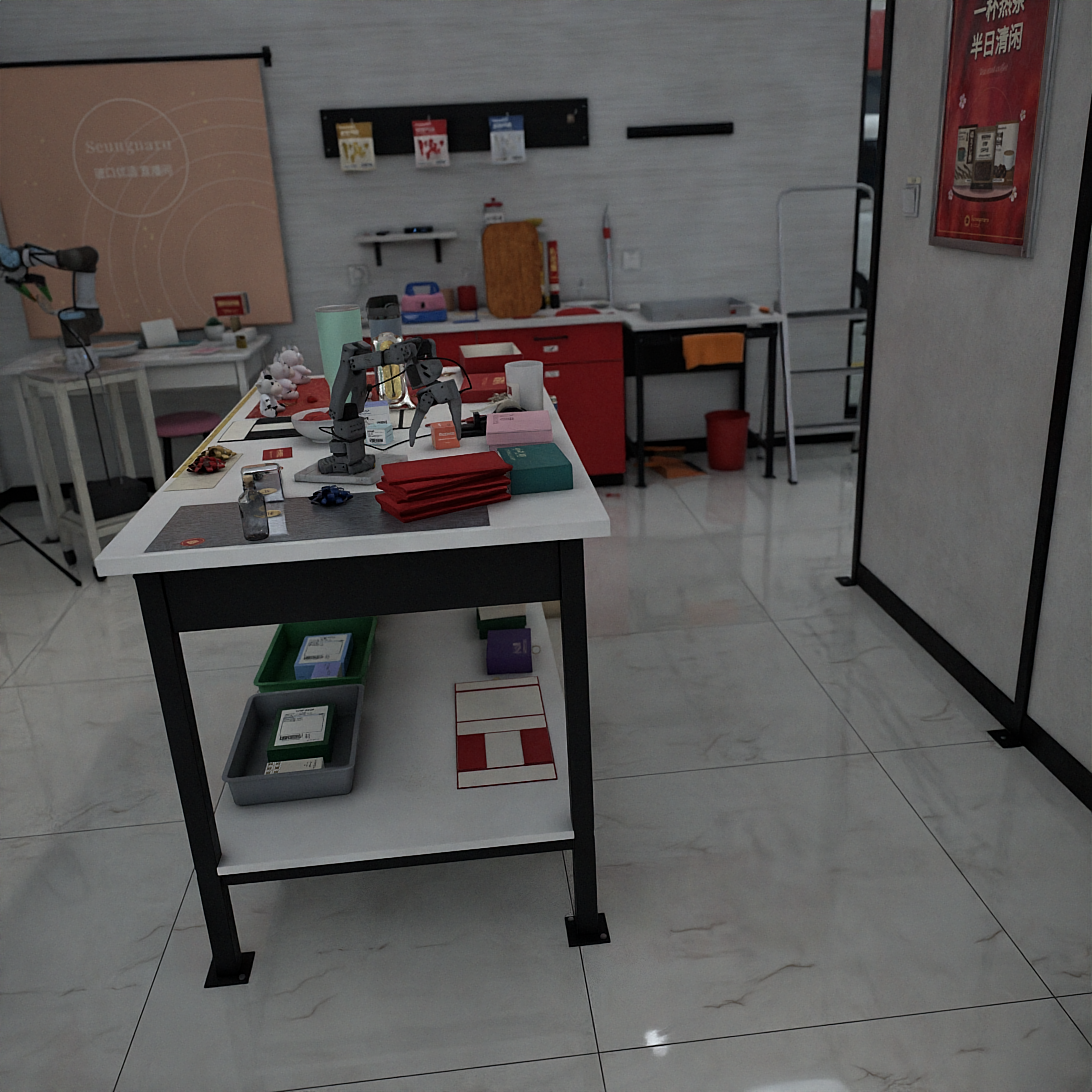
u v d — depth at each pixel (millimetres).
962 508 2715
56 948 1975
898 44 2871
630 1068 1648
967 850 2125
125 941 1985
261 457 2076
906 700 2724
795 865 2105
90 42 4293
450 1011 1779
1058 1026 1687
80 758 2643
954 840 2158
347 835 1865
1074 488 2207
